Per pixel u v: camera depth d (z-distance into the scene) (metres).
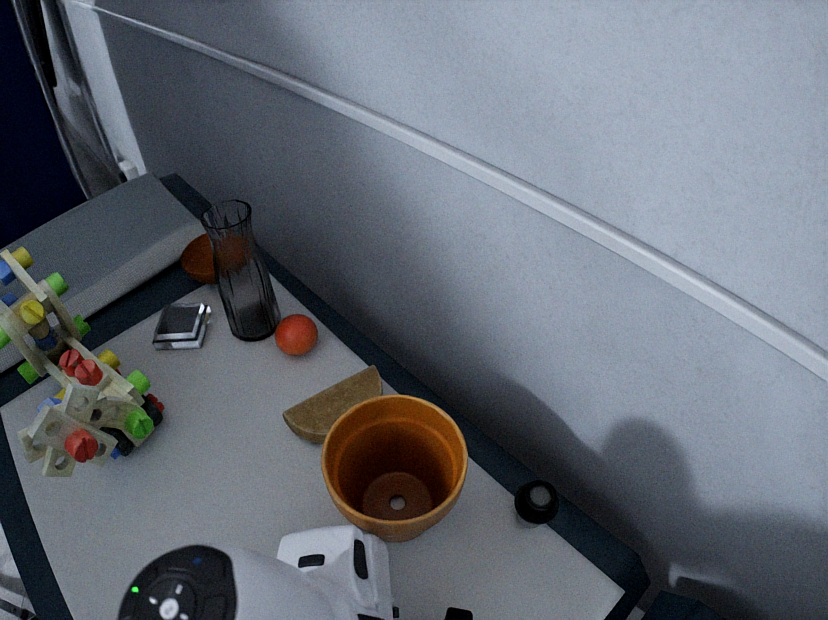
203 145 1.028
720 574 0.506
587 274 0.450
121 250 0.873
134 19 0.962
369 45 0.500
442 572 0.509
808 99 0.240
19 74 1.046
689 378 0.418
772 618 0.466
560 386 0.563
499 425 0.711
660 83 0.309
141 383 0.583
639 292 0.416
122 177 1.707
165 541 0.522
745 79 0.265
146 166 1.559
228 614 0.191
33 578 0.472
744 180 0.299
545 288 0.501
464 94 0.445
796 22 0.222
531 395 0.615
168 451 0.607
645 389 0.466
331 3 0.505
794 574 0.414
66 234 0.910
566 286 0.478
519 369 0.606
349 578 0.320
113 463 0.590
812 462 0.350
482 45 0.401
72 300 0.764
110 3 1.064
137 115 1.342
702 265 0.356
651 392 0.462
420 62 0.462
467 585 0.498
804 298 0.302
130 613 0.194
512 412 0.668
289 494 0.573
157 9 0.859
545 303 0.512
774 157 0.275
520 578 0.502
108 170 2.251
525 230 0.481
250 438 0.626
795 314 0.313
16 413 0.633
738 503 0.437
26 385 0.673
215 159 1.014
